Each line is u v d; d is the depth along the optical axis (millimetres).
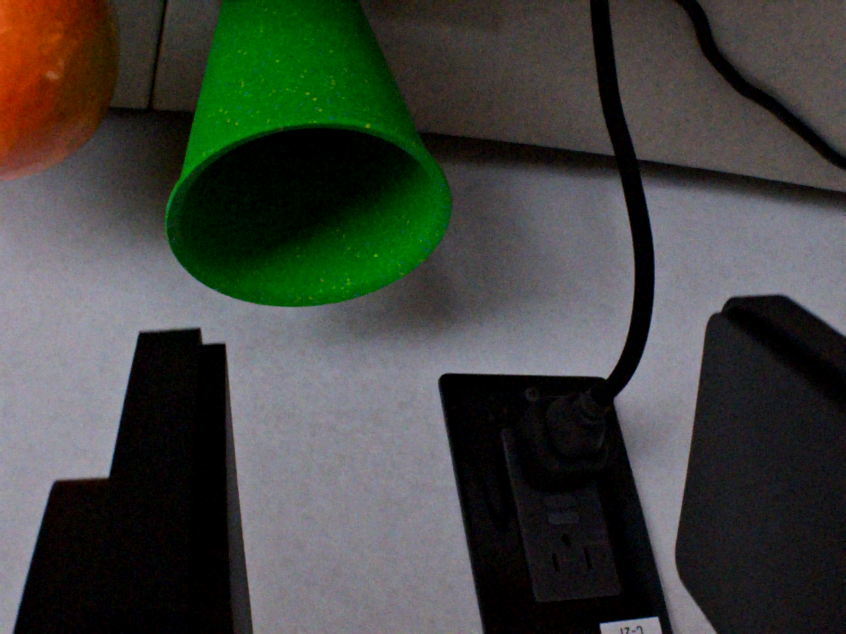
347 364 360
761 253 469
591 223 442
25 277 338
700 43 379
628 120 421
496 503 340
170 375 69
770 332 81
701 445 91
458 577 325
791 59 399
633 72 396
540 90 398
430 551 327
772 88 414
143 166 383
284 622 298
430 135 442
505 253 415
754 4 369
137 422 62
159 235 366
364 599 311
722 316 85
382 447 345
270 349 353
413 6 351
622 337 408
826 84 415
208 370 73
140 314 344
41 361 321
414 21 357
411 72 379
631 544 346
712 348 88
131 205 370
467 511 335
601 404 318
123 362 332
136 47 344
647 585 338
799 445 73
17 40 253
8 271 337
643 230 293
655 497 368
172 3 330
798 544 73
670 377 404
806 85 414
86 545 62
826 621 69
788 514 75
